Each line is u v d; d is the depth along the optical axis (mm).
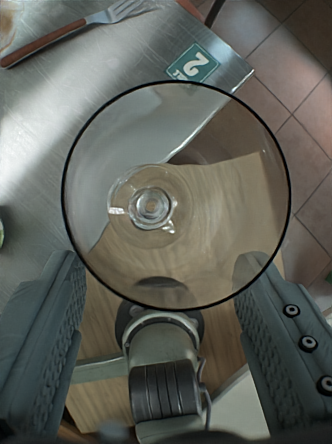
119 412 570
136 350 392
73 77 318
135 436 1218
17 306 72
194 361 381
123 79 321
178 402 292
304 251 1138
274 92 1059
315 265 1148
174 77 323
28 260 341
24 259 341
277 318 72
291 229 1125
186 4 590
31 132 324
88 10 309
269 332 78
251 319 94
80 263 105
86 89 321
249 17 1019
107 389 562
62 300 78
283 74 1052
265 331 81
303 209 1117
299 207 1116
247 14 1017
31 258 341
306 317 70
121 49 317
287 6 1016
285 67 1048
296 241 1131
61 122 324
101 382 559
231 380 383
